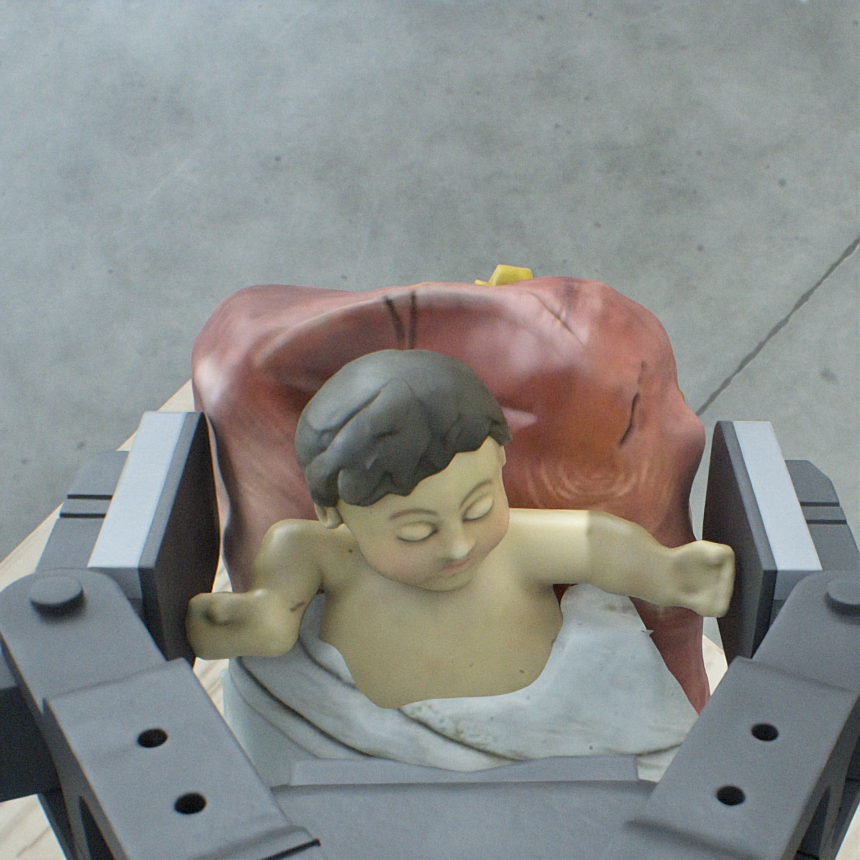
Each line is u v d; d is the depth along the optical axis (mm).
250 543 180
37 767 145
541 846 121
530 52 1471
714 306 1393
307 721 177
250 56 1474
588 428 176
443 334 183
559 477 180
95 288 1406
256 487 177
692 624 190
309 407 158
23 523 1342
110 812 112
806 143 1439
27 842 308
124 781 115
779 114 1448
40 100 1463
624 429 178
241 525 181
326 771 128
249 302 181
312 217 1424
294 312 178
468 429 154
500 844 121
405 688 173
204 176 1438
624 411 177
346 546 170
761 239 1411
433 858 119
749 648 165
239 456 176
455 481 154
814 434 1356
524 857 120
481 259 1409
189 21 1486
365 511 155
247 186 1434
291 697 175
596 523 170
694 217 1419
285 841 108
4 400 1375
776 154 1436
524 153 1440
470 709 173
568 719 178
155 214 1427
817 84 1457
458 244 1414
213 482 185
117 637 138
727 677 131
